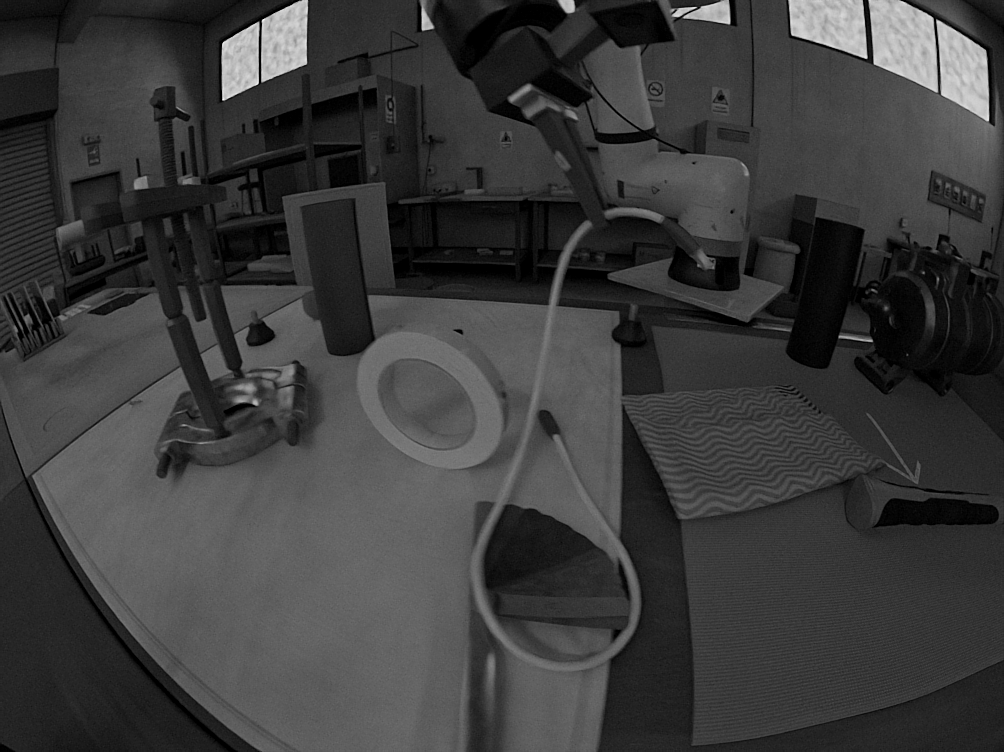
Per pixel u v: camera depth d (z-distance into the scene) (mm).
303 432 329
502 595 182
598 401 378
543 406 372
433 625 175
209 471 267
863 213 3005
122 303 828
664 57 2954
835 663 118
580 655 159
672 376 418
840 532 200
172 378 414
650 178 654
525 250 4168
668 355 466
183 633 134
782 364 436
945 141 2172
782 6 2275
